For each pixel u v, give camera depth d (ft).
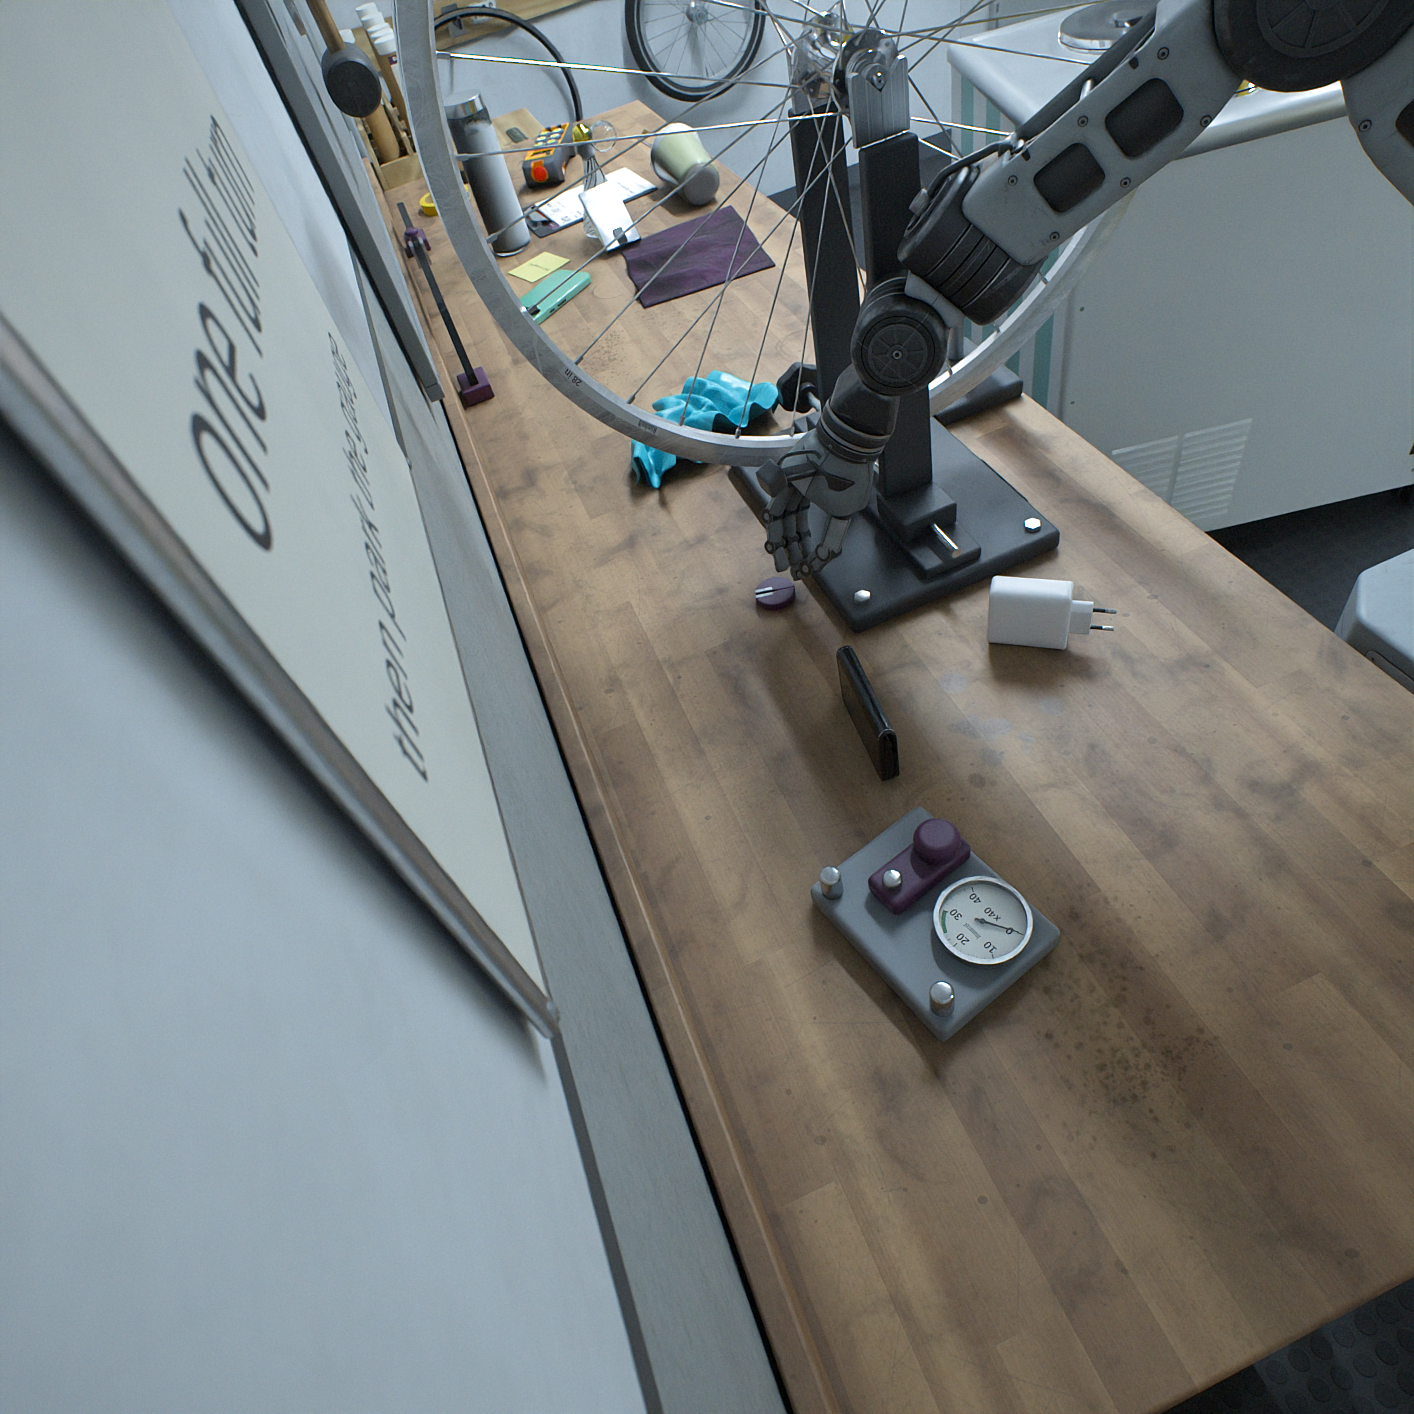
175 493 0.449
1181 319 5.239
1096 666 2.538
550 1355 0.552
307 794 0.546
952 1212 1.766
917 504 2.827
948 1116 1.878
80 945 0.295
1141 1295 1.622
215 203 0.830
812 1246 1.778
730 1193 1.658
